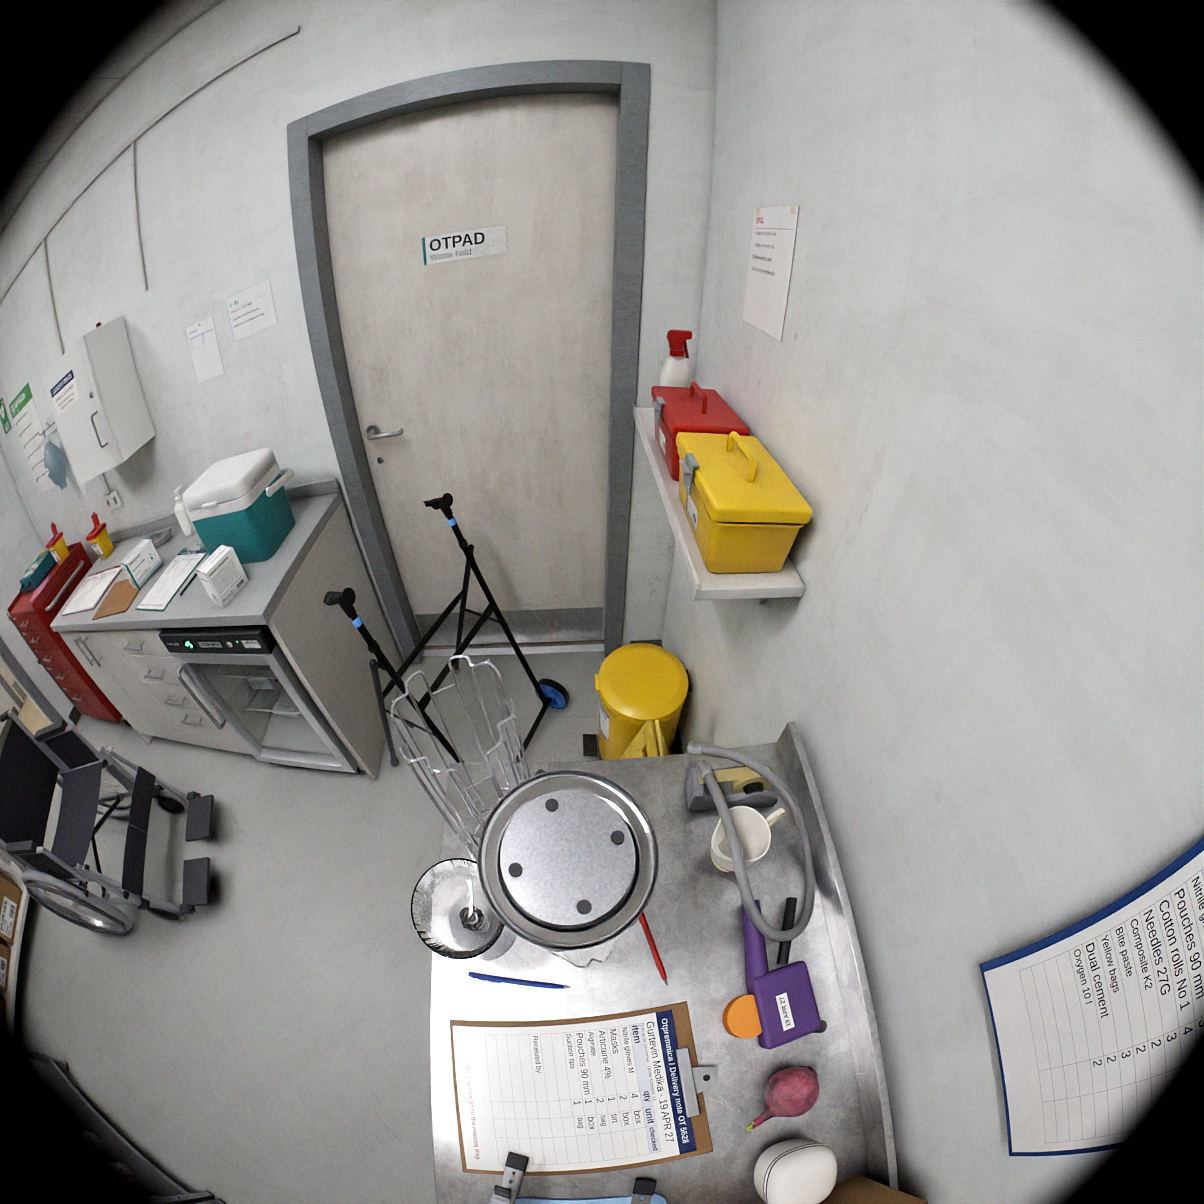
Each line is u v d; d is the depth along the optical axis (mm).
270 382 1059
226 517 941
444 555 1715
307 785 1482
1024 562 258
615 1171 264
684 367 1062
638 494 1513
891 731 459
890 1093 273
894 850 423
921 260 303
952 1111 167
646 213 908
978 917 260
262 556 1054
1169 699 106
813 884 534
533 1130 302
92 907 547
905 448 411
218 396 1029
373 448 1376
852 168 349
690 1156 274
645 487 1497
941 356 321
